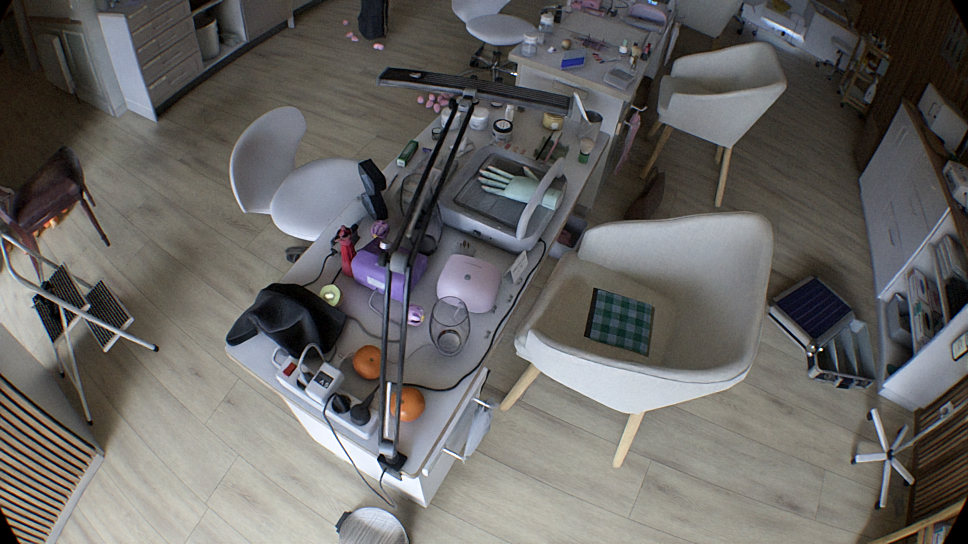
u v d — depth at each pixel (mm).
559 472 1599
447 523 1465
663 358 1368
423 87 899
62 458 1139
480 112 1473
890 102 2991
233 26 3120
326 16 3692
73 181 1671
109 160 2476
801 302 1994
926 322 1560
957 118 1653
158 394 1616
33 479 975
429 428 918
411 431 911
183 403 1613
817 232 2464
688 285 1428
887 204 2202
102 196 2272
